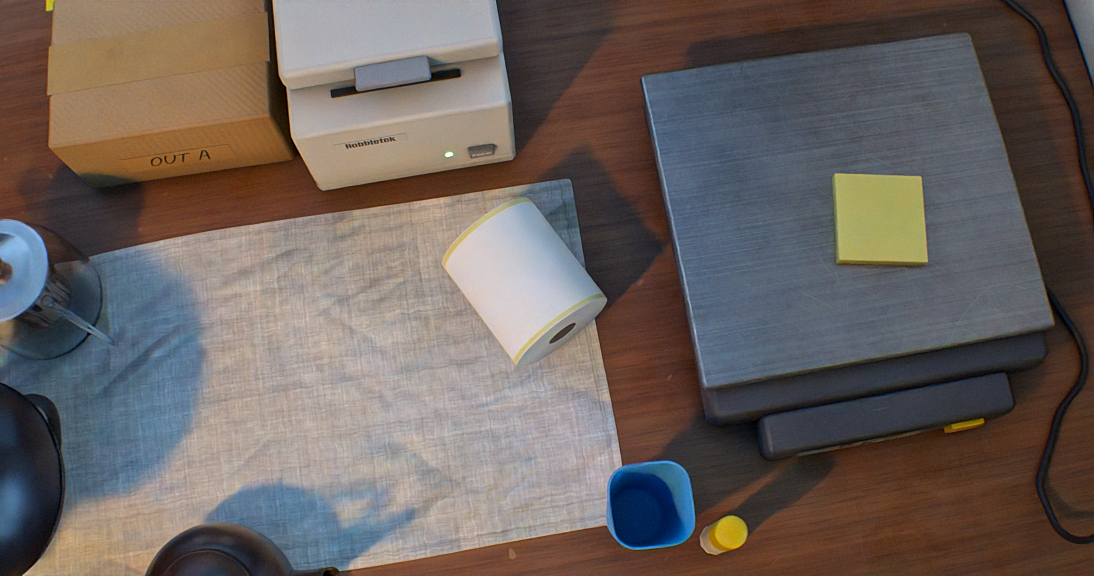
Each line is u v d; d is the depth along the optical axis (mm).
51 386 969
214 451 952
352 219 1007
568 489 942
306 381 968
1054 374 964
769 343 911
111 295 990
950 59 978
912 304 918
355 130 900
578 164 1020
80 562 927
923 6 1061
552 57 1048
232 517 937
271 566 854
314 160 940
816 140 957
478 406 961
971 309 916
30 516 764
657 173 996
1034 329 914
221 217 1010
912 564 922
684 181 948
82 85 937
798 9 1060
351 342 977
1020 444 948
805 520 933
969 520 931
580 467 947
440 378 968
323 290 990
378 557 928
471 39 882
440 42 882
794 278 925
